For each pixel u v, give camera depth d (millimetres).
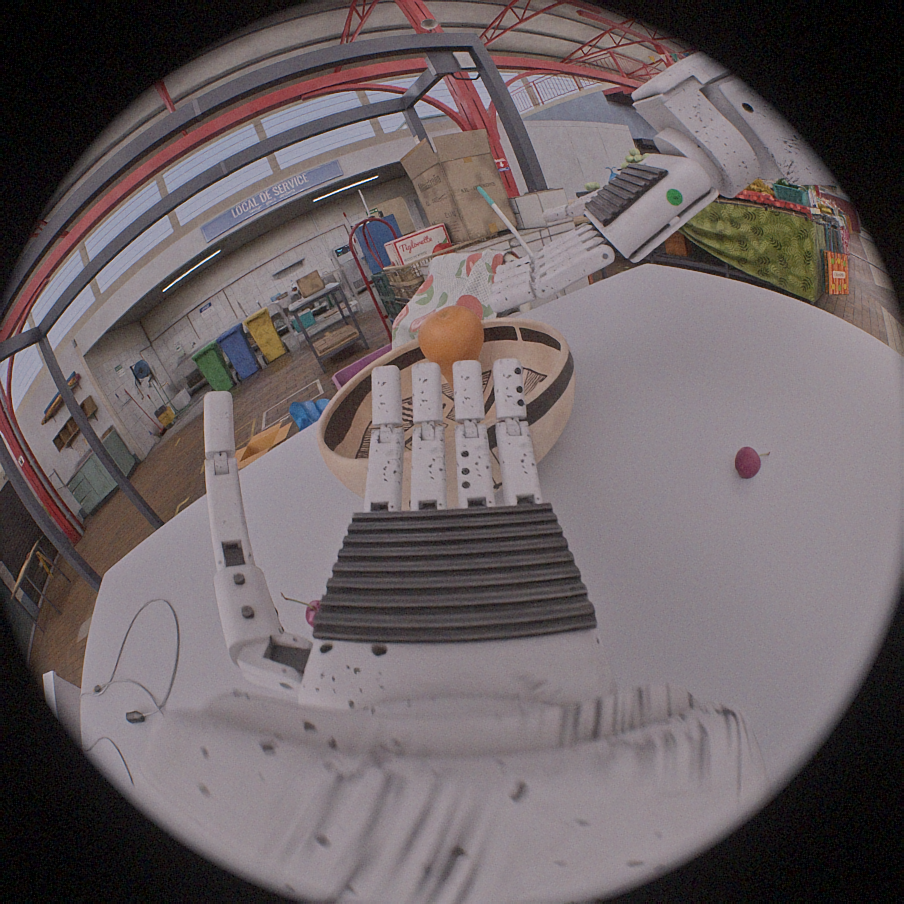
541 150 5234
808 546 153
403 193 7570
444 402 433
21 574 1524
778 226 1493
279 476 487
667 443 289
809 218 1112
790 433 228
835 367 246
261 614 88
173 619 316
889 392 160
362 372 397
